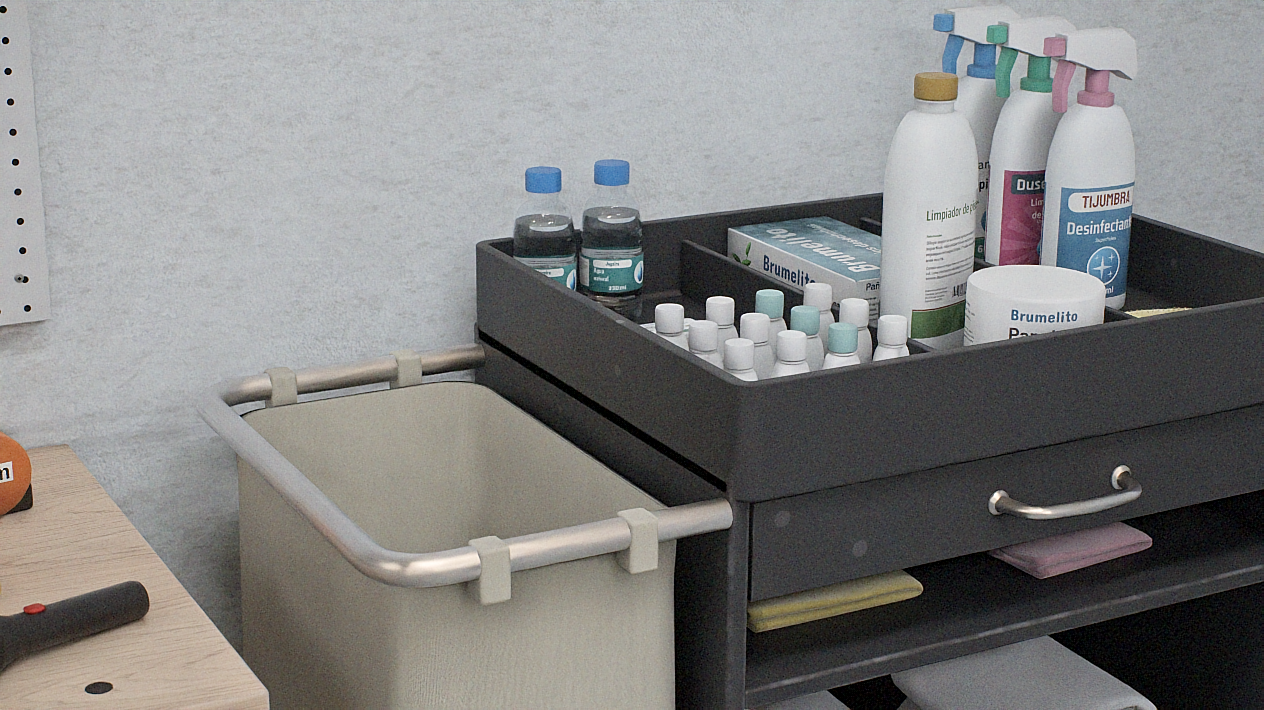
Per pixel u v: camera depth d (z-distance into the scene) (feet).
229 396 5.978
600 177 6.261
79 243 5.928
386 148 6.301
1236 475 5.959
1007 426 5.440
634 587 5.158
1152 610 6.872
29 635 4.633
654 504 5.351
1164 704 6.882
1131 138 6.405
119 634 4.808
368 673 5.137
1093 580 6.007
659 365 5.358
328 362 6.396
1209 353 5.722
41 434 6.023
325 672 5.437
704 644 5.345
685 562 5.377
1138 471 5.767
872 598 5.820
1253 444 5.959
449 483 6.373
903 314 5.850
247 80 6.037
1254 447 5.964
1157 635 6.867
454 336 6.580
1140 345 5.590
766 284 6.230
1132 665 7.000
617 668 5.196
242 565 6.002
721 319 5.614
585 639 5.128
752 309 6.322
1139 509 5.808
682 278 6.687
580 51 6.527
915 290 5.819
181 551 6.329
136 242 6.007
